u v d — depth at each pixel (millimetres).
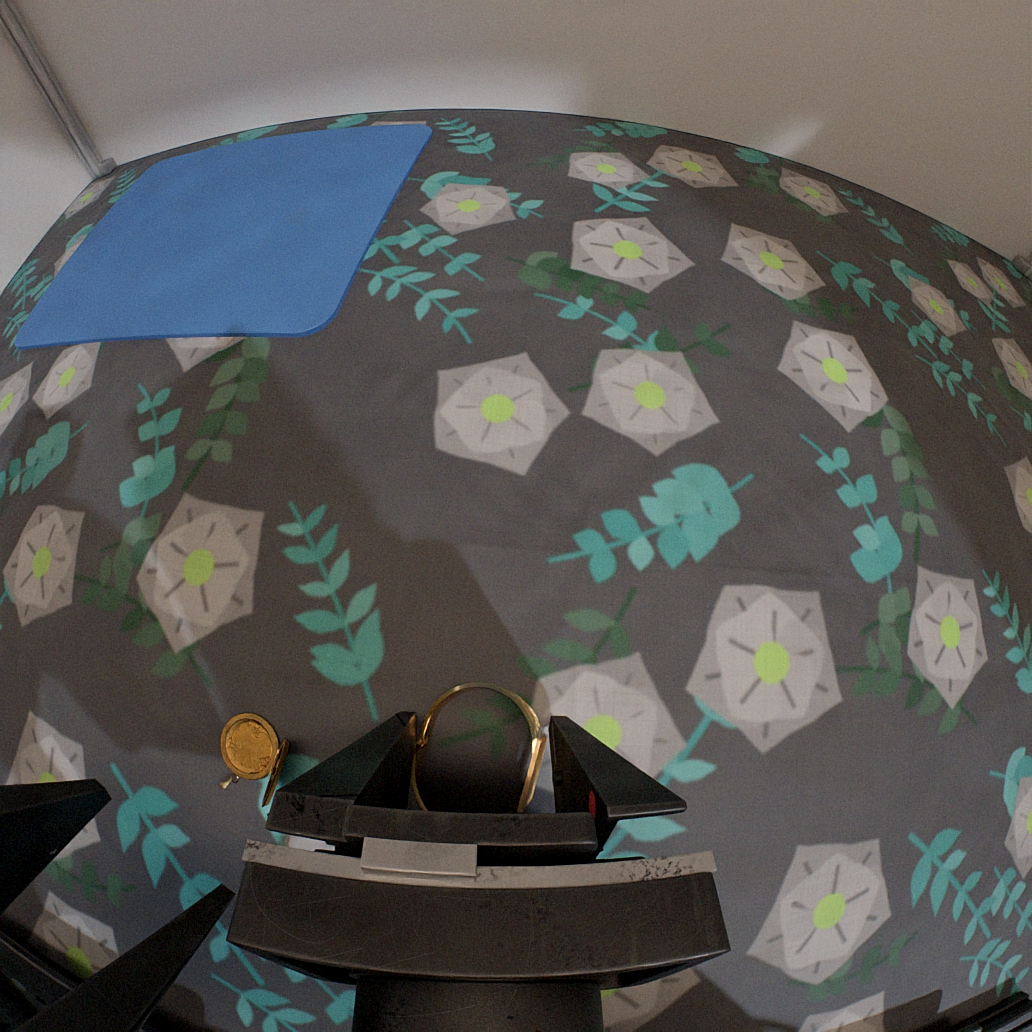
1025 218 304
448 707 197
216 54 292
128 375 261
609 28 287
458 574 218
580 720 195
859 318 288
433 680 201
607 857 174
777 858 170
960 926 141
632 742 192
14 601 204
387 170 331
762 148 374
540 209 314
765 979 146
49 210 343
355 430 244
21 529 221
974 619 208
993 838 159
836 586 217
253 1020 134
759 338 273
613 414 249
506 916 72
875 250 326
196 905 101
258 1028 132
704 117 358
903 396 264
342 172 332
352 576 216
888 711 193
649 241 304
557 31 297
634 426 247
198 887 159
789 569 220
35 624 200
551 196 321
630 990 149
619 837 177
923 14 176
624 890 76
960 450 250
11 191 278
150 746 183
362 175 329
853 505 233
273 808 86
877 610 212
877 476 240
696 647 207
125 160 391
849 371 268
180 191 341
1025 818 160
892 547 224
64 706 185
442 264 290
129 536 221
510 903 74
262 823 175
